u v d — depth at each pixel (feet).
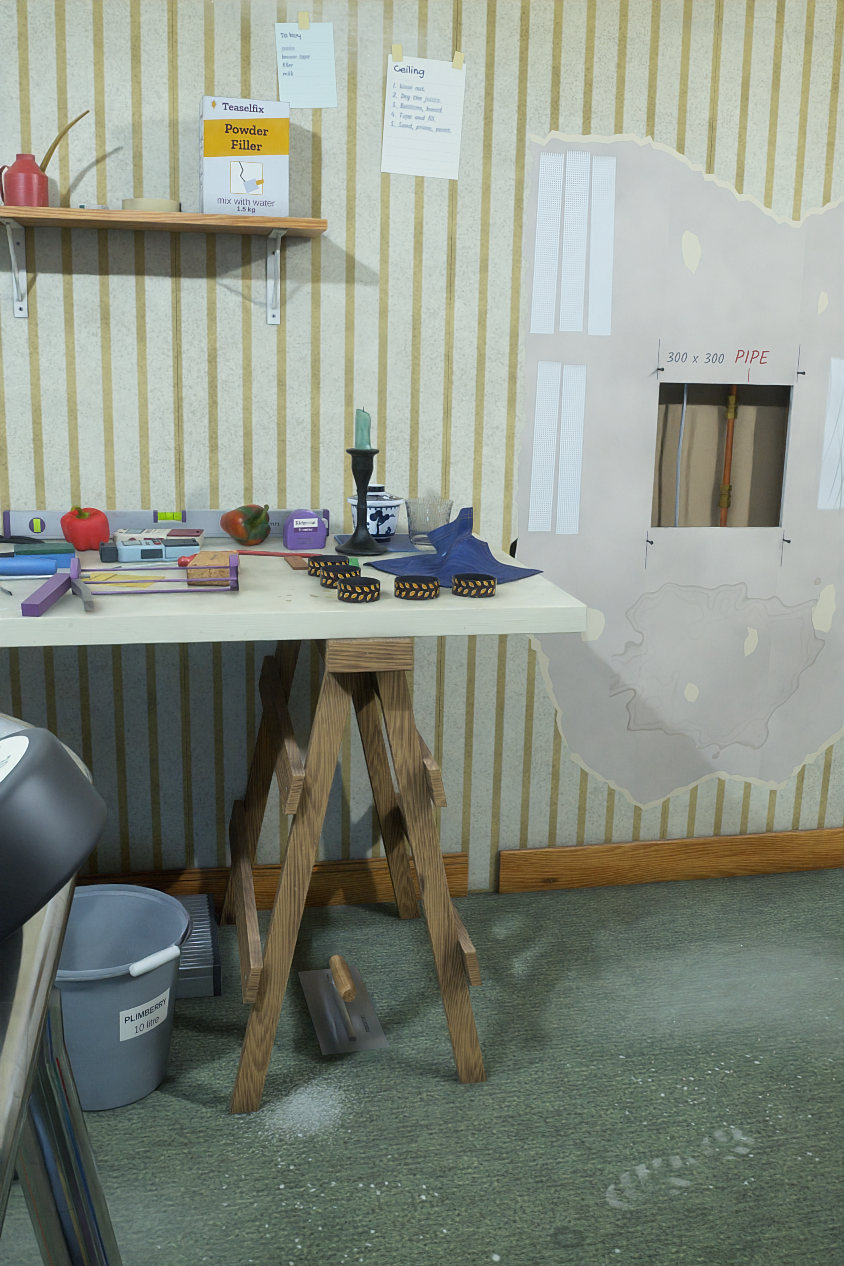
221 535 7.383
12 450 7.248
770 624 8.517
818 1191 5.509
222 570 5.899
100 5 6.760
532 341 7.710
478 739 8.287
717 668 8.516
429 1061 6.512
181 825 8.018
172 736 7.862
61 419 7.261
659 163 7.596
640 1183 5.560
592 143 7.485
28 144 6.862
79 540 6.738
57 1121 1.288
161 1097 6.132
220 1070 6.381
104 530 6.785
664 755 8.597
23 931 1.286
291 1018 6.902
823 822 8.994
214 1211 5.316
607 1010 7.055
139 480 7.437
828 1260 5.071
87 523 6.715
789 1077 6.407
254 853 7.910
